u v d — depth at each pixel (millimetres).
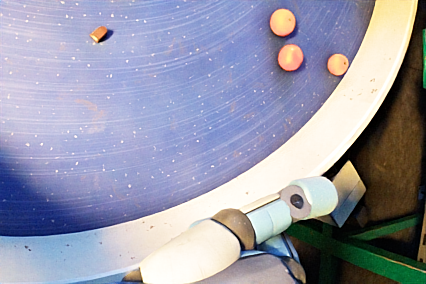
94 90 592
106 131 607
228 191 721
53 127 562
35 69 543
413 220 1755
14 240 531
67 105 572
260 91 775
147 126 645
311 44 846
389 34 902
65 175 576
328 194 131
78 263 518
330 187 133
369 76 868
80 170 588
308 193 128
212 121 716
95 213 605
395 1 930
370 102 811
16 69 527
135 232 613
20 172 540
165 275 91
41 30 543
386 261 1157
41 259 508
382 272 1168
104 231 608
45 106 554
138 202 645
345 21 906
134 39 623
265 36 773
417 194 2616
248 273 96
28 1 527
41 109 551
